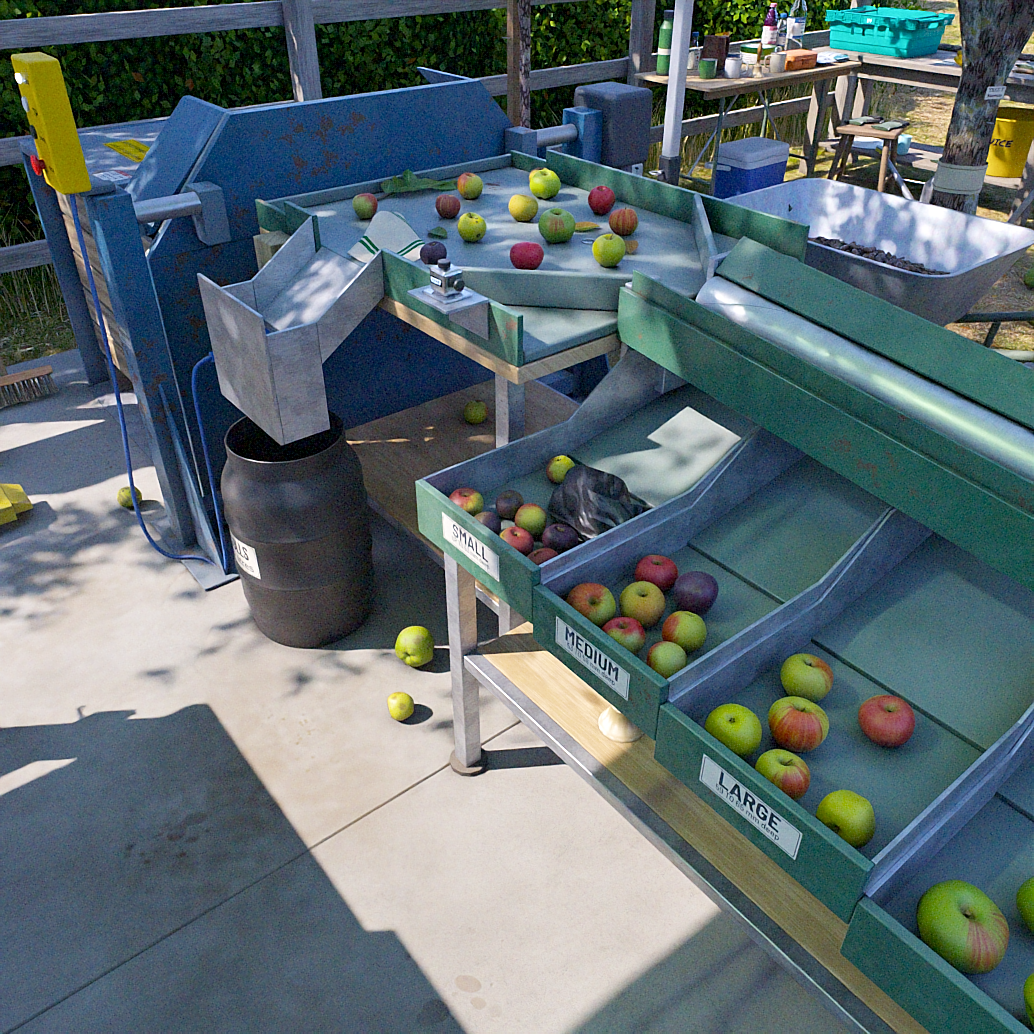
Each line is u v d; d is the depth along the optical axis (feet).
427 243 6.255
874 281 8.828
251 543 6.631
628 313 5.409
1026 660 4.275
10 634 7.351
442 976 5.047
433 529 4.987
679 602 4.489
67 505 8.882
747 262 5.705
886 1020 3.801
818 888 3.459
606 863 5.630
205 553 8.187
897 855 3.400
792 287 5.491
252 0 14.325
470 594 5.382
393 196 7.721
